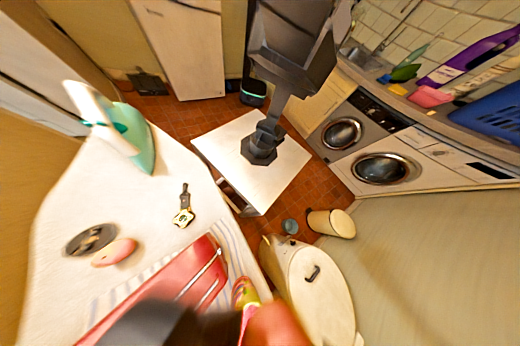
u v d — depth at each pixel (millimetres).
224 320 61
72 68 964
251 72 2325
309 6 61
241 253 358
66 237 309
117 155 401
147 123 467
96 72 1295
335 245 1103
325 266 624
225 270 268
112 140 305
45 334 266
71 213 326
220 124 1699
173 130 1476
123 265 303
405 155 1187
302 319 531
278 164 562
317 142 1791
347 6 142
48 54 895
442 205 1030
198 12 1188
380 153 1266
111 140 305
